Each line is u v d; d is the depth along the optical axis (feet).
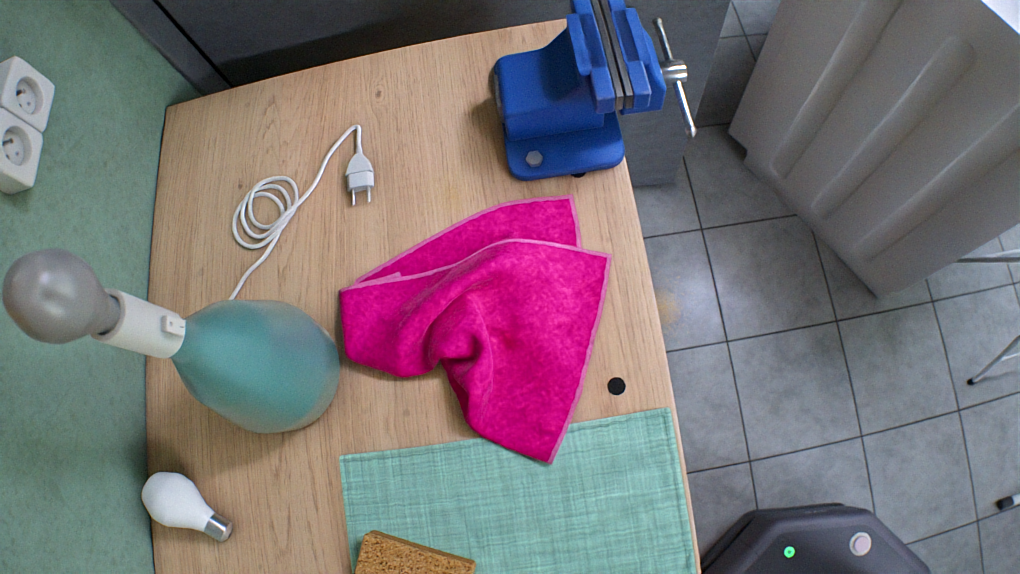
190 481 1.898
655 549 1.756
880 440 4.283
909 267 3.986
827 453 4.316
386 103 2.340
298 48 2.951
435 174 2.220
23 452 1.439
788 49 3.605
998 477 4.029
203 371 1.488
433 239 2.135
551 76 1.996
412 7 2.775
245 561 1.873
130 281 2.134
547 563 1.779
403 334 1.949
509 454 1.896
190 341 1.418
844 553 3.354
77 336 1.020
